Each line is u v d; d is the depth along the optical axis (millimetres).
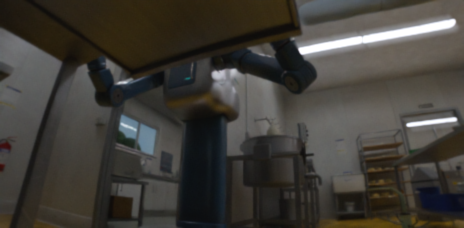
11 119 2641
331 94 5441
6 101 2604
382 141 4545
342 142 4926
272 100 4416
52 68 3281
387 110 4715
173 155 6237
